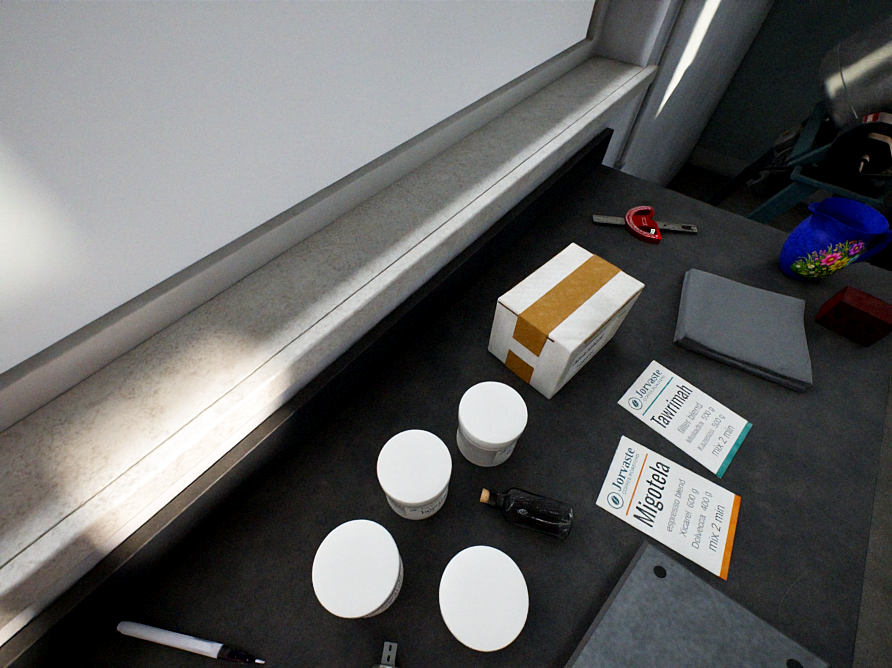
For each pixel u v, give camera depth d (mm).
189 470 364
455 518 461
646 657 365
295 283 465
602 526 458
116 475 330
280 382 401
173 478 352
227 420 368
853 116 1015
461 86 631
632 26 843
